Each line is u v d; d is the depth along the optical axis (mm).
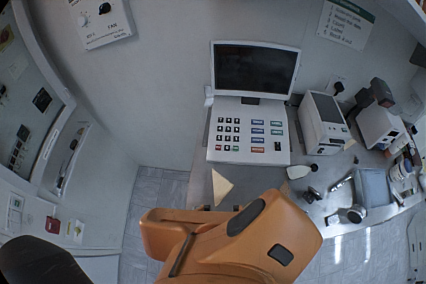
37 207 340
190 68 515
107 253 805
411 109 395
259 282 58
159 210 193
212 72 414
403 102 396
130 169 1303
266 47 339
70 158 560
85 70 490
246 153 444
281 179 426
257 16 332
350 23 255
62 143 564
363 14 205
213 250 73
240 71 401
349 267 778
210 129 473
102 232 828
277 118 474
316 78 476
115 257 895
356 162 419
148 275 901
